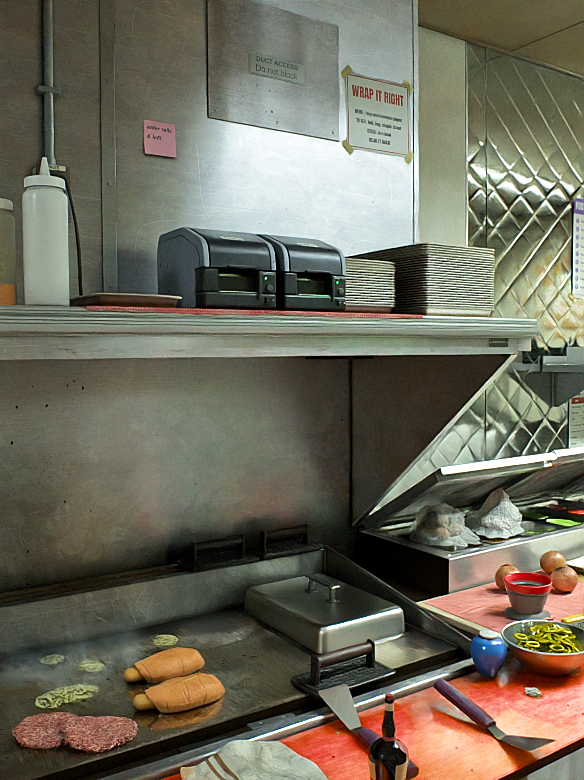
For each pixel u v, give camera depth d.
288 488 2.228
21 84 1.474
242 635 1.800
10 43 1.458
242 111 1.748
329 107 1.885
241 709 1.422
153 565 1.997
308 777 1.168
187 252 1.402
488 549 2.131
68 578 1.870
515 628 1.671
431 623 1.791
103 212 1.577
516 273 2.744
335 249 1.531
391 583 2.196
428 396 2.044
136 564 1.969
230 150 1.740
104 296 1.245
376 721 1.382
